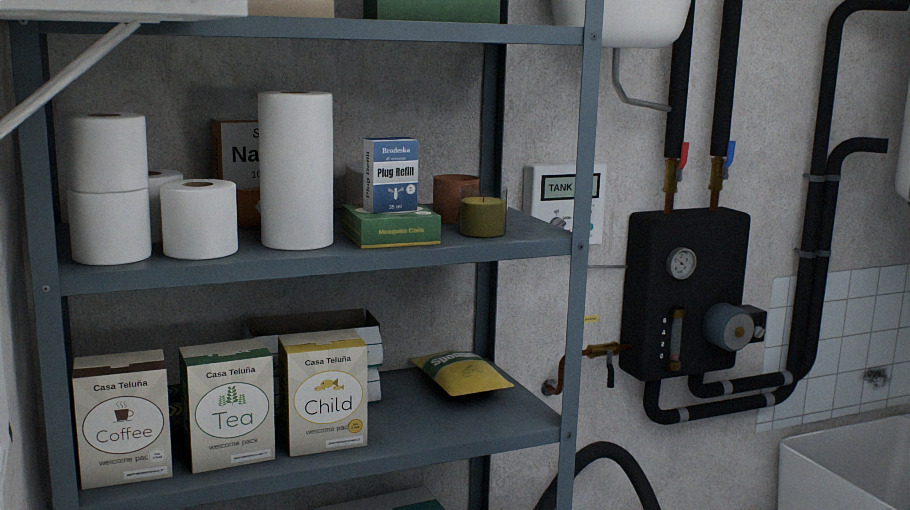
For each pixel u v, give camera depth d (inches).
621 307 75.38
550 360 73.72
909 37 81.50
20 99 40.97
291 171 48.85
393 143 51.67
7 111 51.47
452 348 69.71
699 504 84.54
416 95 63.69
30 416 51.54
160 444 49.50
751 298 81.08
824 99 76.51
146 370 48.32
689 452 82.44
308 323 62.50
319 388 52.67
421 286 67.38
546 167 67.23
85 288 44.21
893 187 85.15
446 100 64.70
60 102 54.55
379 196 52.00
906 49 81.70
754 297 81.20
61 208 55.97
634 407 78.51
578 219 54.71
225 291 61.43
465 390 60.65
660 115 72.46
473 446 55.69
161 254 48.36
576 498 78.28
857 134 81.67
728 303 74.78
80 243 45.58
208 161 58.94
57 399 44.75
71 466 45.81
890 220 86.03
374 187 51.72
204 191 46.59
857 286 85.84
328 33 46.12
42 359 44.02
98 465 48.49
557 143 69.22
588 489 78.59
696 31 71.97
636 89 70.96
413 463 54.22
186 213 46.67
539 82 67.37
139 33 42.50
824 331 85.45
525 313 71.67
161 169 53.33
